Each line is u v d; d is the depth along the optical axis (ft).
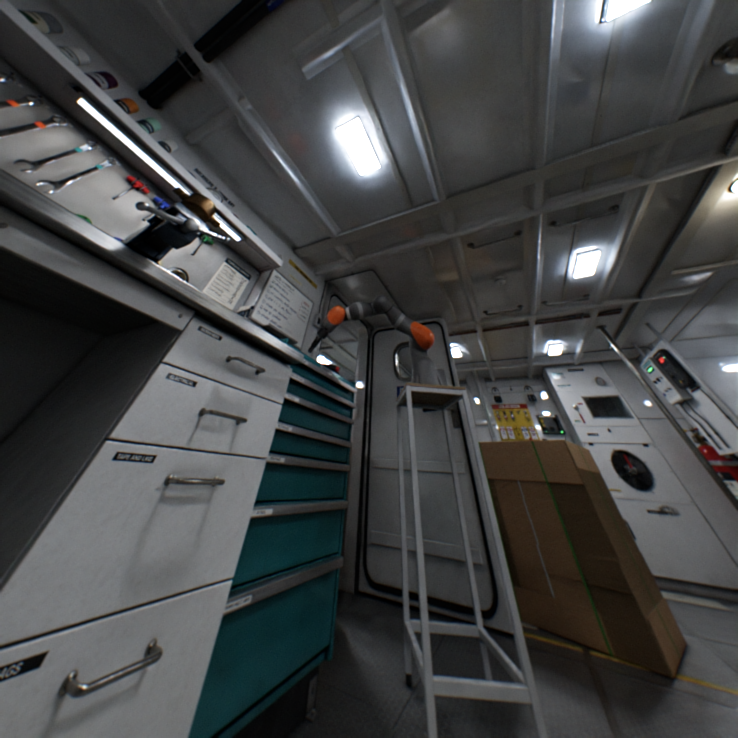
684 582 6.862
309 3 3.158
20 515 1.318
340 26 3.274
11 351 2.167
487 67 3.524
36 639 1.094
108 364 2.175
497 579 4.457
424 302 8.241
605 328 8.752
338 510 3.499
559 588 4.438
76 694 1.085
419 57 3.490
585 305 7.663
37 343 2.307
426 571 4.878
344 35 3.262
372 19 3.133
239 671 1.970
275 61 3.629
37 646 1.089
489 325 9.126
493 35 3.271
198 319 2.147
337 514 3.458
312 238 6.325
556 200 5.028
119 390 1.779
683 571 6.901
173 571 1.550
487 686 2.292
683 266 6.224
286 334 5.160
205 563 1.706
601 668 3.467
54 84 2.797
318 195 5.333
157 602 1.455
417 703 2.683
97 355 2.437
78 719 1.127
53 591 1.161
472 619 4.284
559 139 4.179
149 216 3.415
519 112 3.918
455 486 4.244
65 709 1.106
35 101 2.717
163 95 3.939
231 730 1.866
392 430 6.902
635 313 7.711
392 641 3.674
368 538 5.576
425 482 5.821
